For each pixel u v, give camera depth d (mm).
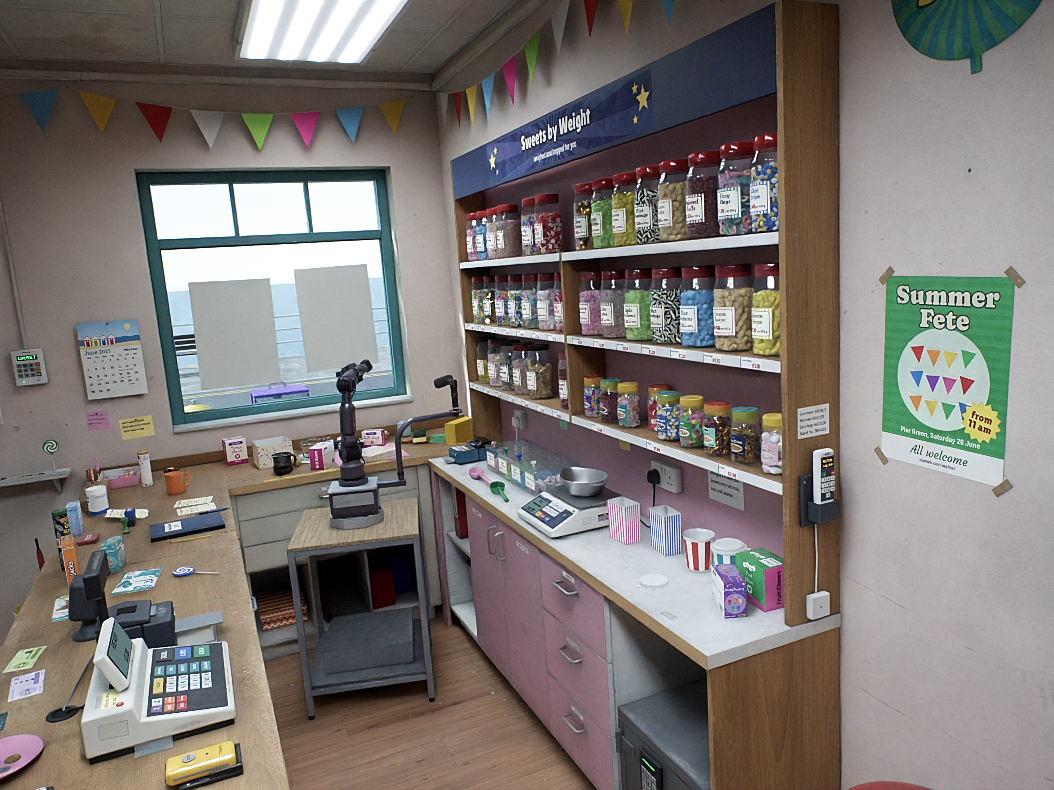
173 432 4025
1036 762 1551
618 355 2851
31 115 3613
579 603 2478
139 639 1843
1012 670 1573
